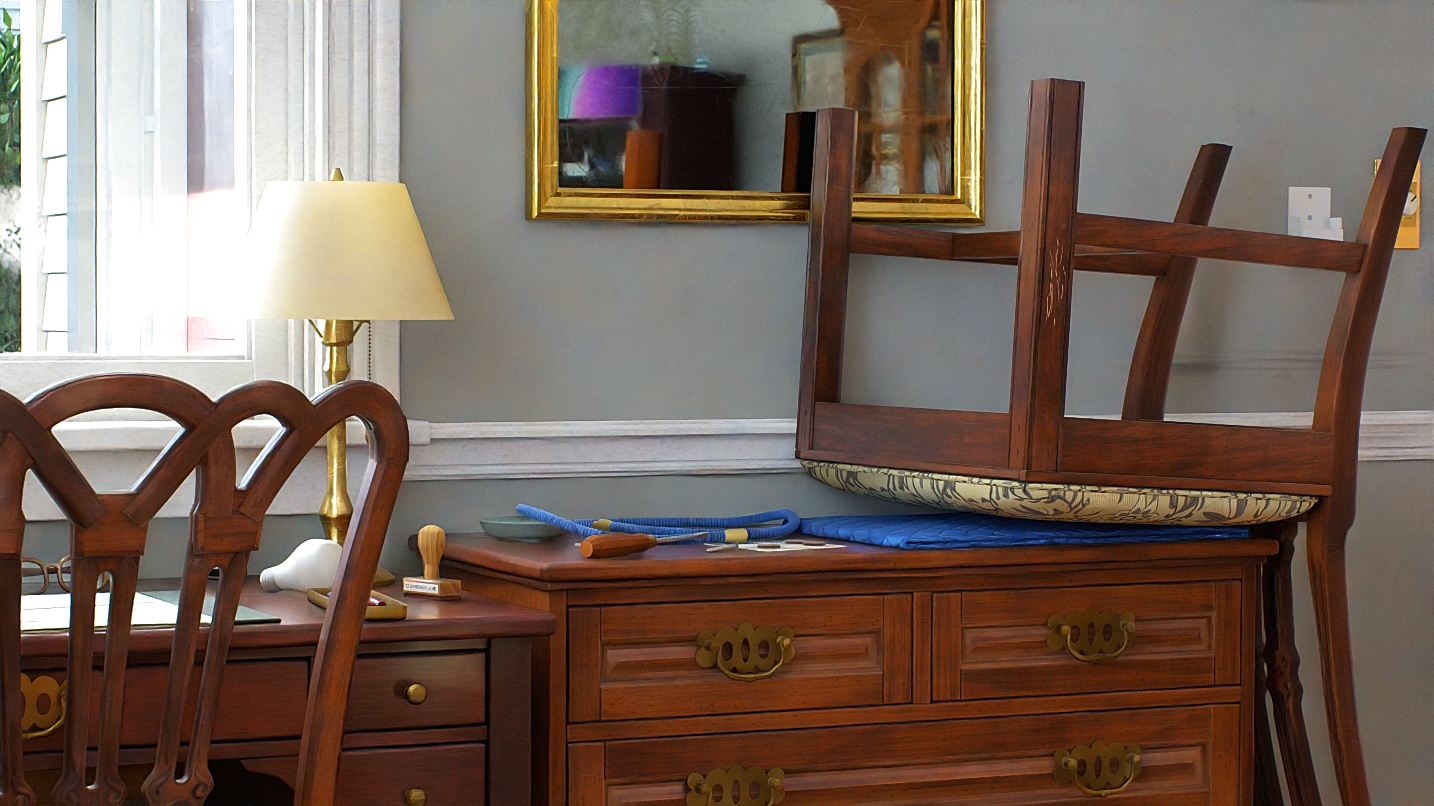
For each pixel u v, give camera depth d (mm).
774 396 3629
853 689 3214
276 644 2822
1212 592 3401
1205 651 3404
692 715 3152
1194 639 3399
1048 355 3127
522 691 2948
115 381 2389
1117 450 3184
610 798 3109
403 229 3183
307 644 2835
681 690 3130
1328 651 3358
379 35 3384
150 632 2772
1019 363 3143
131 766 3275
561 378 3513
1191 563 3375
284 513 3364
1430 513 4044
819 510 3659
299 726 2856
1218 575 3405
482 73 3459
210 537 2477
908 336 3703
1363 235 3385
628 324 3546
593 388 3530
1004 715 3295
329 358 3228
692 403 3584
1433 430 4027
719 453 3591
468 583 3285
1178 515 3251
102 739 2500
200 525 2470
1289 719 3480
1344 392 3351
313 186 3157
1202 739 3402
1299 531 3956
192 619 2503
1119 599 3350
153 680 2795
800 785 3197
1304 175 3940
